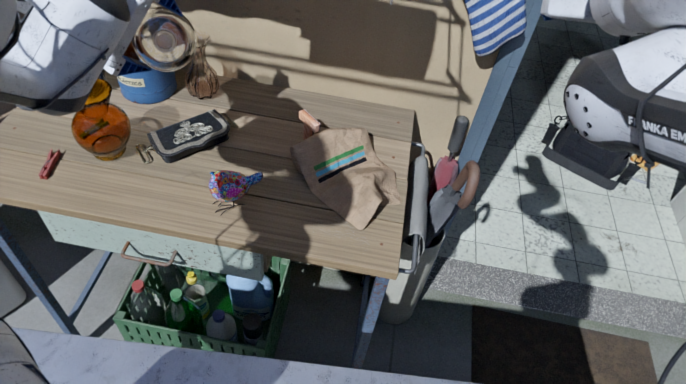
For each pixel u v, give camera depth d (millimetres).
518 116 2529
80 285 1734
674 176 2332
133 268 1794
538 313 1805
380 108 1232
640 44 480
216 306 1713
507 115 2527
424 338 1708
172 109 1169
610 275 1938
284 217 989
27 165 1023
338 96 1249
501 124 2478
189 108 1176
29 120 1108
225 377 830
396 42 1123
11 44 450
